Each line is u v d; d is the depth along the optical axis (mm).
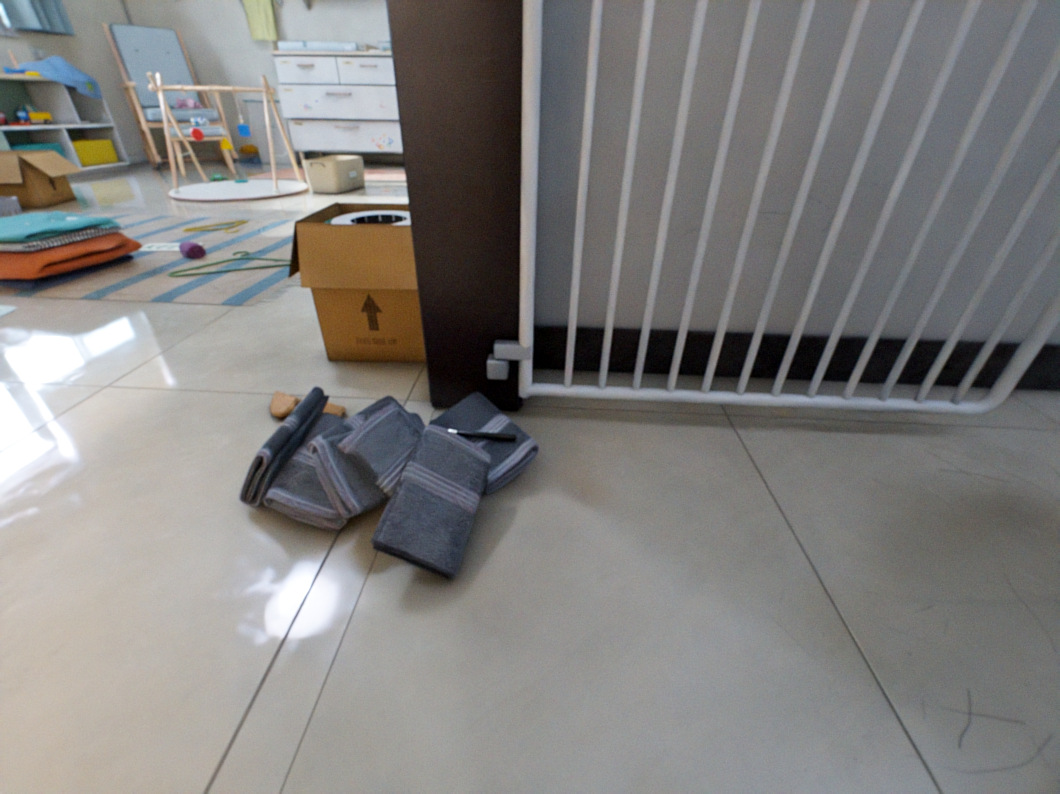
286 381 907
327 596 509
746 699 424
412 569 540
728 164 747
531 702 420
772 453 733
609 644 467
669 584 527
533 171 590
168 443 736
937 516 622
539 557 557
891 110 694
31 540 569
